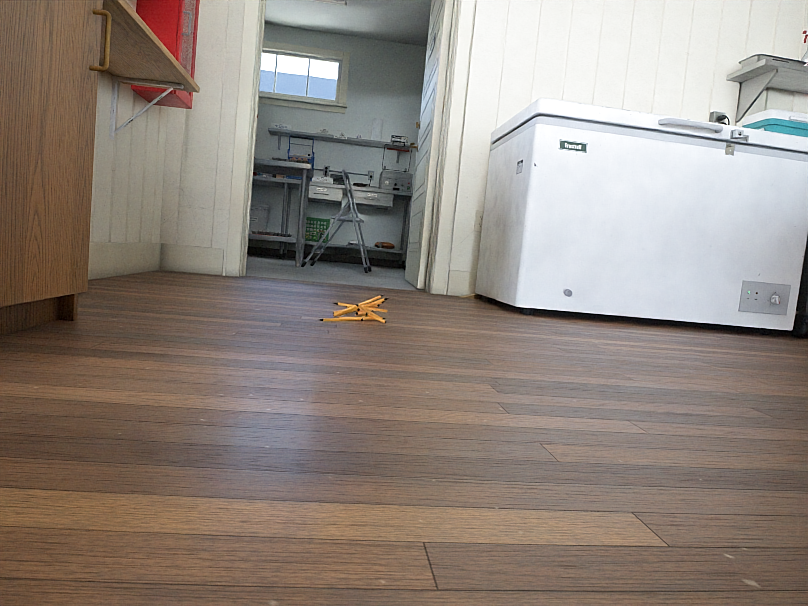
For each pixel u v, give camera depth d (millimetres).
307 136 6735
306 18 6421
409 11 5974
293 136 6374
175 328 1208
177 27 2297
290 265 4896
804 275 2509
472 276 3070
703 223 2333
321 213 7010
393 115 6992
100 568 340
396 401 794
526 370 1119
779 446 746
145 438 560
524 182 2296
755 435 791
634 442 706
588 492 533
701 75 3125
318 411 711
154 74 2035
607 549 426
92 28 1094
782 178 2356
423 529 431
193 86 2160
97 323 1174
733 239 2357
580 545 428
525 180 2286
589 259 2287
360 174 6999
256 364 940
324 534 409
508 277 2403
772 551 444
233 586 337
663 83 3103
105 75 2041
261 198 6902
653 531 463
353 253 7111
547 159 2222
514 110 3016
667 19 3067
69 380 735
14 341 929
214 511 427
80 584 322
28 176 916
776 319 2422
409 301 2441
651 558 418
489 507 481
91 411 624
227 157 2861
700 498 542
